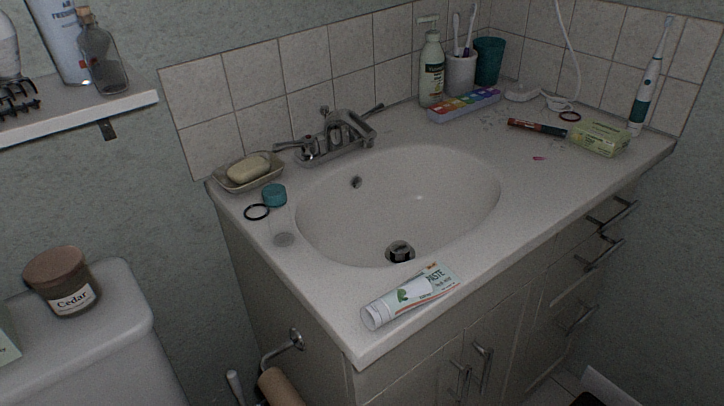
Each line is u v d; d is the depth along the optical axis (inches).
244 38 31.74
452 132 38.36
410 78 42.61
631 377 49.46
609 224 34.47
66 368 25.68
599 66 38.46
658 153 34.60
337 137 35.65
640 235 41.95
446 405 36.12
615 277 45.95
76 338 26.72
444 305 24.84
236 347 45.67
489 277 26.65
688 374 43.76
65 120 21.71
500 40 44.23
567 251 36.51
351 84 38.80
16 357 25.78
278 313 33.43
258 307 38.68
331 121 34.20
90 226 31.35
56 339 26.73
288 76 34.85
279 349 30.59
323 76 36.74
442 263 26.06
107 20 26.45
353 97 39.58
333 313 24.04
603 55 37.84
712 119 33.67
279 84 34.70
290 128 37.14
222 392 47.54
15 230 28.65
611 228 40.60
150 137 31.00
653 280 42.72
